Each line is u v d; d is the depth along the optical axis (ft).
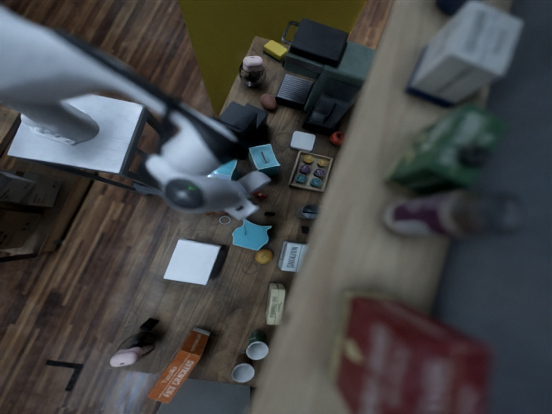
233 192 1.238
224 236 2.348
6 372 4.366
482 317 0.730
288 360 0.805
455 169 0.696
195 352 1.841
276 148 2.522
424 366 0.466
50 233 4.318
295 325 0.821
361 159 0.923
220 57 3.457
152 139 5.181
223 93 4.387
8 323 4.445
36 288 4.570
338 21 2.764
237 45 3.211
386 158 0.940
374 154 0.934
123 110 2.348
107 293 4.749
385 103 0.965
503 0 1.120
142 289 2.187
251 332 2.297
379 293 0.866
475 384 0.479
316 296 0.842
